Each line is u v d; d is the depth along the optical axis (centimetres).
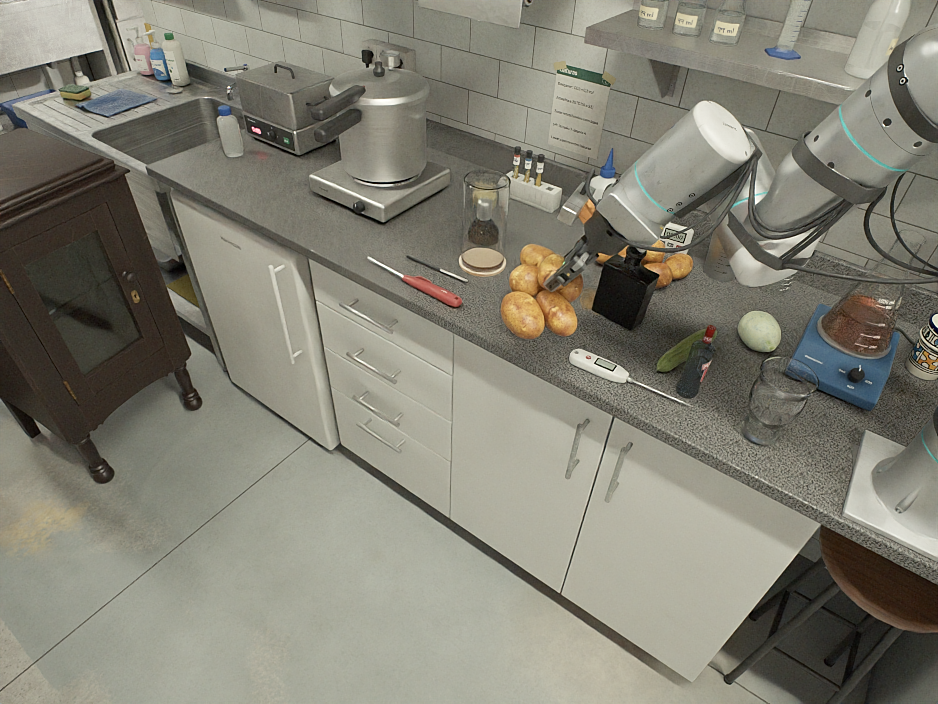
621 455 111.8
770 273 79.5
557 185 165.0
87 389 176.2
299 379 187.9
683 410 107.4
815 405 109.3
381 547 183.4
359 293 144.0
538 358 116.2
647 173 80.7
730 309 129.9
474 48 160.0
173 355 200.8
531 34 148.2
